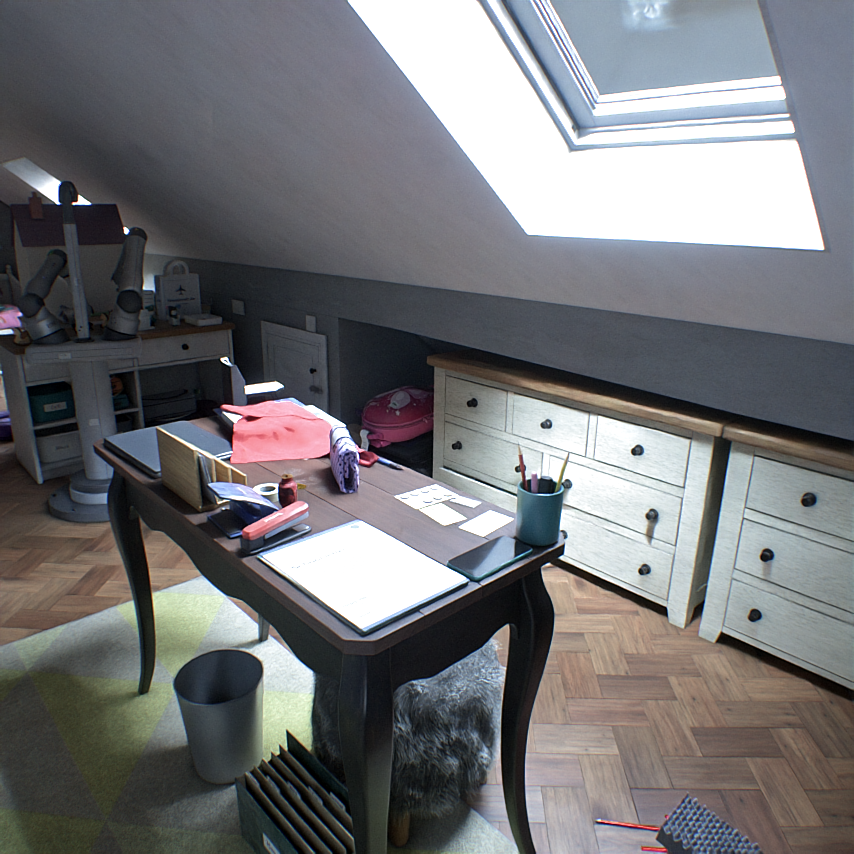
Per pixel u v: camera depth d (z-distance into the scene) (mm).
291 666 2127
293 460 1588
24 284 3878
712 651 2232
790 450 1938
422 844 1517
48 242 3754
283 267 3792
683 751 1804
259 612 1239
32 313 2958
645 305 2162
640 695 2023
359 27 1563
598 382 2593
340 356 3603
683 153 1867
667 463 2274
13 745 1764
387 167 2140
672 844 1360
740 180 1712
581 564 2647
